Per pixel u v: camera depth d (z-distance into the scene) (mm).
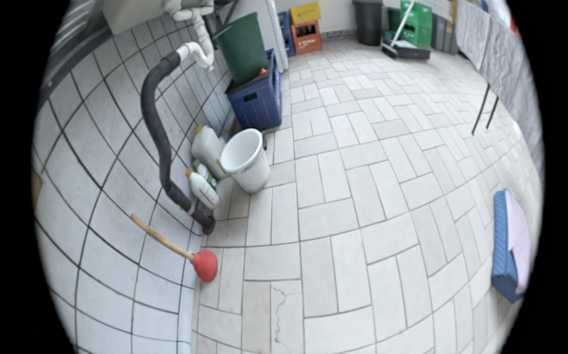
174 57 343
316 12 1474
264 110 928
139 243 357
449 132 587
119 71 270
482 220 264
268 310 453
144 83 252
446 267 300
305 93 1182
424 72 1023
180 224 611
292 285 488
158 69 287
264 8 1067
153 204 469
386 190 573
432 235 394
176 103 657
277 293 483
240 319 447
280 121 991
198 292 532
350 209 584
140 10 181
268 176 779
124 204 321
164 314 358
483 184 325
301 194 689
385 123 780
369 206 564
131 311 215
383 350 262
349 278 446
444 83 857
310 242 561
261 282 519
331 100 1036
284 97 1234
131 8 132
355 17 1665
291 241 583
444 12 1002
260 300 479
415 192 516
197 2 518
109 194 256
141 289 300
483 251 201
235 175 638
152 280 367
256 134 726
